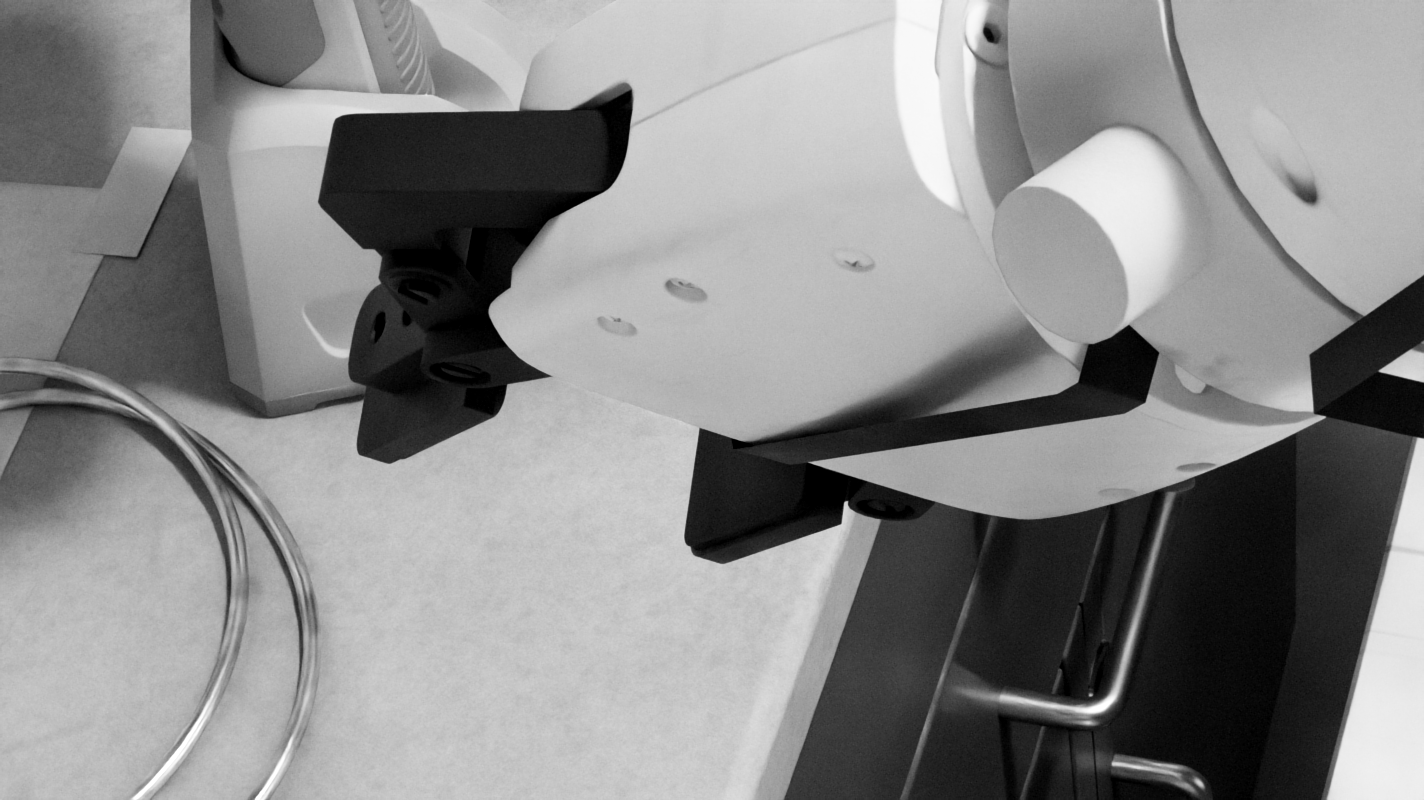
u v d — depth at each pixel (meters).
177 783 0.670
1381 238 0.322
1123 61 0.338
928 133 0.365
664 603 0.683
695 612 0.680
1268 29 0.319
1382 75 0.308
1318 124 0.318
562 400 0.725
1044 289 0.338
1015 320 0.384
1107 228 0.327
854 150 0.369
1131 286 0.329
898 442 0.423
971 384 0.407
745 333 0.406
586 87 0.421
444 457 0.719
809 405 0.427
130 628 0.699
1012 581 0.931
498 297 0.430
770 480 0.511
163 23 0.832
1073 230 0.330
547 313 0.420
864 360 0.406
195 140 0.688
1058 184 0.330
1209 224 0.336
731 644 0.673
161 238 0.779
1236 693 1.463
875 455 0.446
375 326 0.495
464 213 0.427
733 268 0.391
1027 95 0.353
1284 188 0.326
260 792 0.660
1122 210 0.329
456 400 0.475
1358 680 0.770
